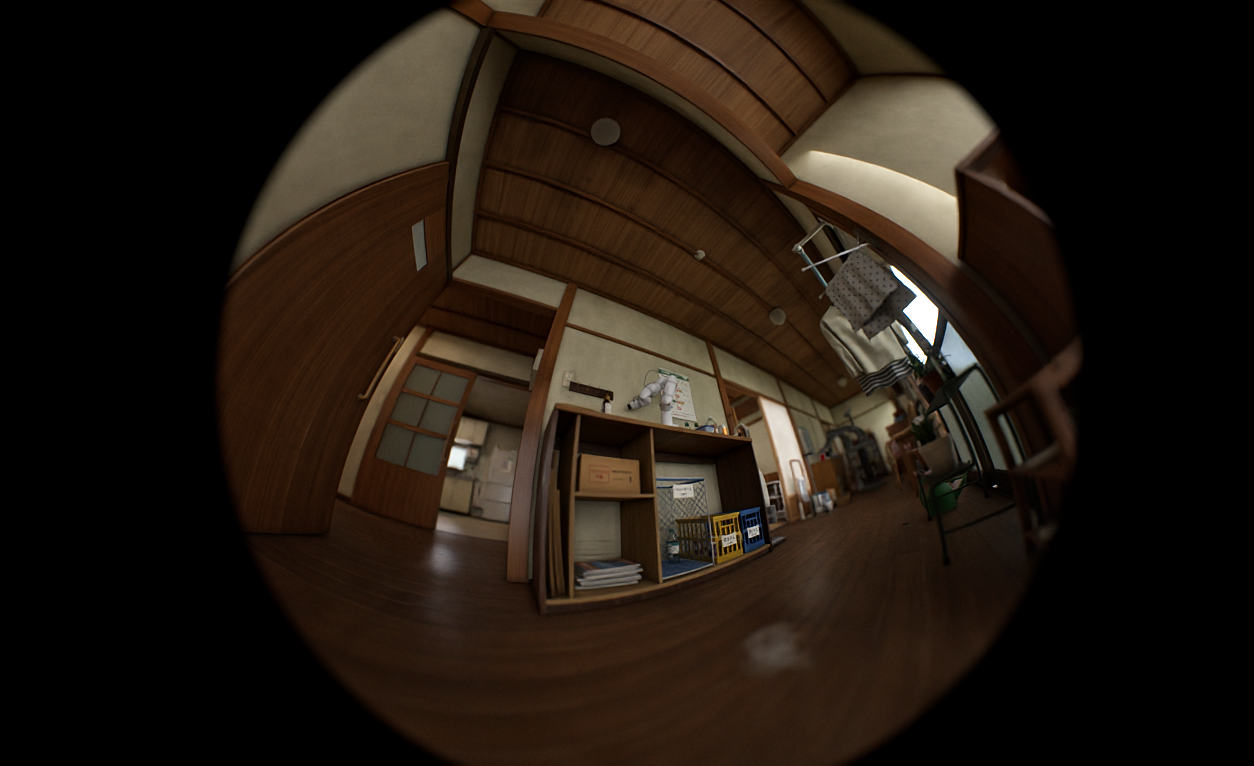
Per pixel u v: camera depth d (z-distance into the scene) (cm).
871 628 17.4
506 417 496.5
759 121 86.0
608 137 93.7
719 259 201.5
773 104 71.3
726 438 148.8
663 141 107.7
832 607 33.2
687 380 233.3
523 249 175.2
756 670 20.3
